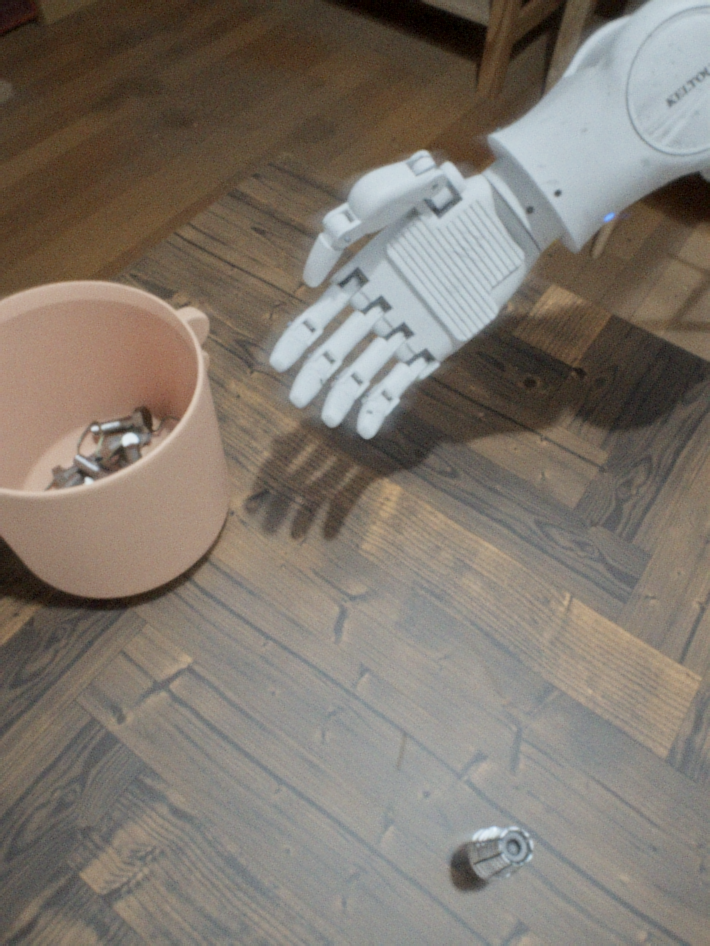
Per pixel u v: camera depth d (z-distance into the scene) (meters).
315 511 0.519
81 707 0.438
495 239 0.377
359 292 0.399
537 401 0.583
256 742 0.431
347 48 2.250
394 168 0.346
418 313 0.398
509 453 0.554
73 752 0.424
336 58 2.215
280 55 2.211
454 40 2.303
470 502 0.528
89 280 1.650
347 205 0.353
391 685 0.453
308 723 0.438
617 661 0.467
